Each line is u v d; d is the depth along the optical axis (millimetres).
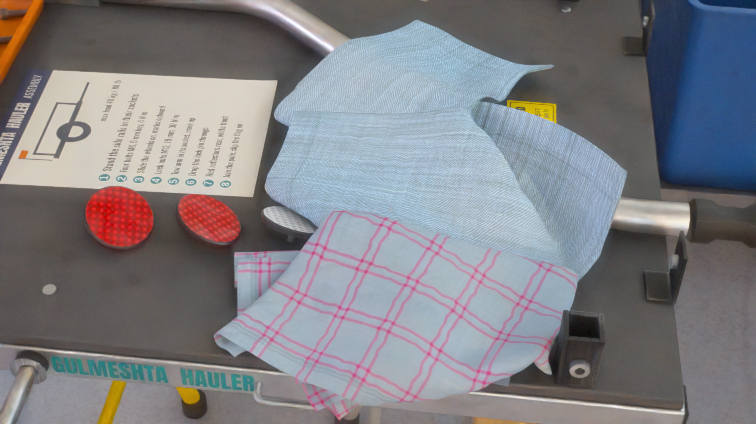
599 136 907
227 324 733
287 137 869
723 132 1560
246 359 727
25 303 758
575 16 1041
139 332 741
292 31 992
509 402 723
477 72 961
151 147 884
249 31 1011
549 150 825
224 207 819
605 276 789
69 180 852
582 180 804
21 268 782
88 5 1035
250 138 895
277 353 721
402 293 727
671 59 1598
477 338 724
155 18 1024
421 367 704
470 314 729
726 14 1423
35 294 764
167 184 851
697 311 1646
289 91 944
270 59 979
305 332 731
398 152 837
